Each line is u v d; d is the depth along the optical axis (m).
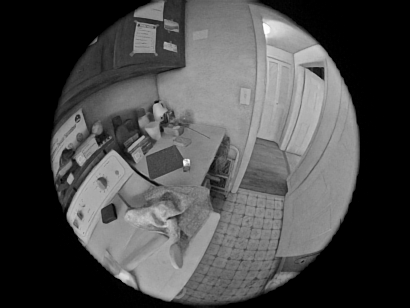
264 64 0.386
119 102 0.480
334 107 0.253
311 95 0.913
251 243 0.708
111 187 0.333
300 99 1.143
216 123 0.811
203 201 0.407
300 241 0.281
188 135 0.744
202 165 0.516
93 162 0.354
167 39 0.296
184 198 0.341
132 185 0.403
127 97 0.530
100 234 0.123
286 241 0.477
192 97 0.744
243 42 0.341
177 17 0.197
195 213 0.318
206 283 0.310
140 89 0.615
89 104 0.245
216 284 0.289
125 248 0.142
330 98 0.280
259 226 0.866
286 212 0.838
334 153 0.283
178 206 0.330
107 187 0.311
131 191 0.375
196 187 0.413
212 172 1.212
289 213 0.759
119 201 0.304
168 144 0.665
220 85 0.610
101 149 0.293
